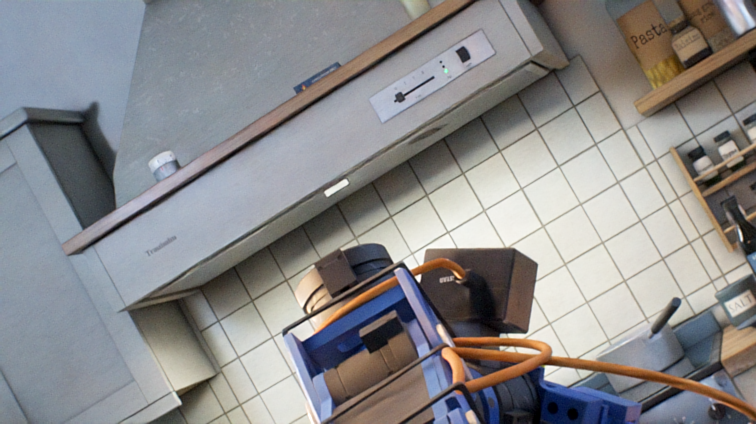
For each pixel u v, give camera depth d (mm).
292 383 3816
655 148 3593
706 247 3575
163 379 3563
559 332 3659
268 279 3821
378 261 916
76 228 3600
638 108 3352
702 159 3515
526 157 3663
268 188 3301
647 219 3602
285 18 3474
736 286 3376
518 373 680
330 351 869
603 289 3632
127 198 3537
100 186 3832
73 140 3832
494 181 3683
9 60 3973
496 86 3307
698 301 3582
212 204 3331
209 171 3330
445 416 630
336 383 798
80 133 3899
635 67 3607
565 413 926
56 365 3633
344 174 3369
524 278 936
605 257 3628
